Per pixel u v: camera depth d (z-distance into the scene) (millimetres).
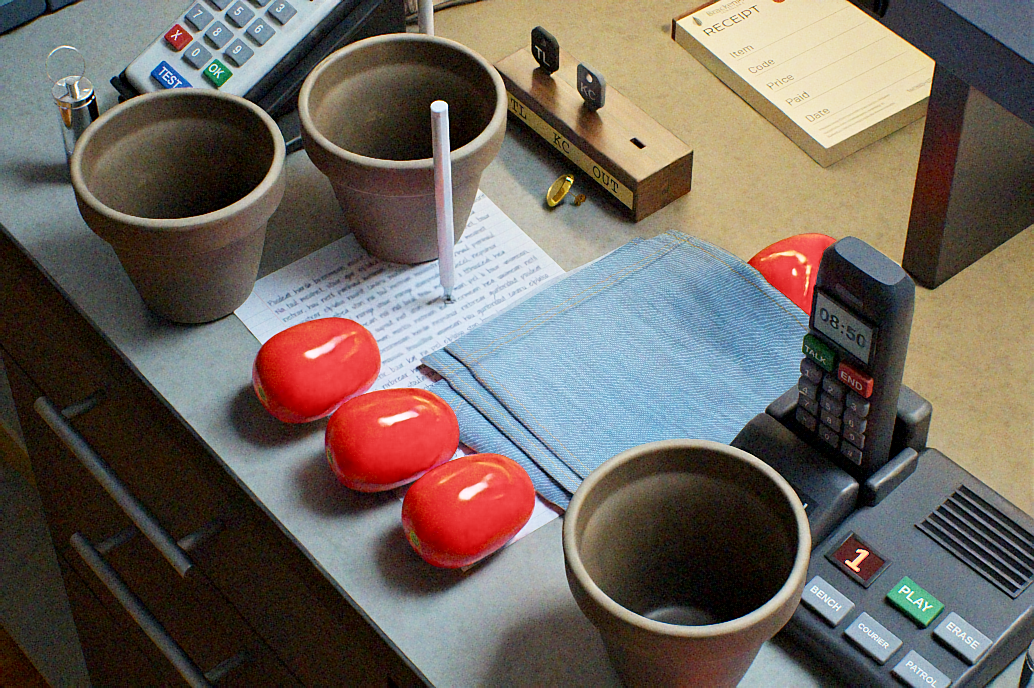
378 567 1121
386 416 1118
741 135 1337
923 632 1055
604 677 1075
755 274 1191
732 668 1022
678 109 1353
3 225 1292
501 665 1080
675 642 975
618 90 1366
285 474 1163
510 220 1288
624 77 1374
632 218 1285
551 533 1134
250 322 1236
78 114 1272
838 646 1058
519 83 1320
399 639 1091
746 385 1177
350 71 1249
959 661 1044
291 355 1147
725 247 1272
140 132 1226
